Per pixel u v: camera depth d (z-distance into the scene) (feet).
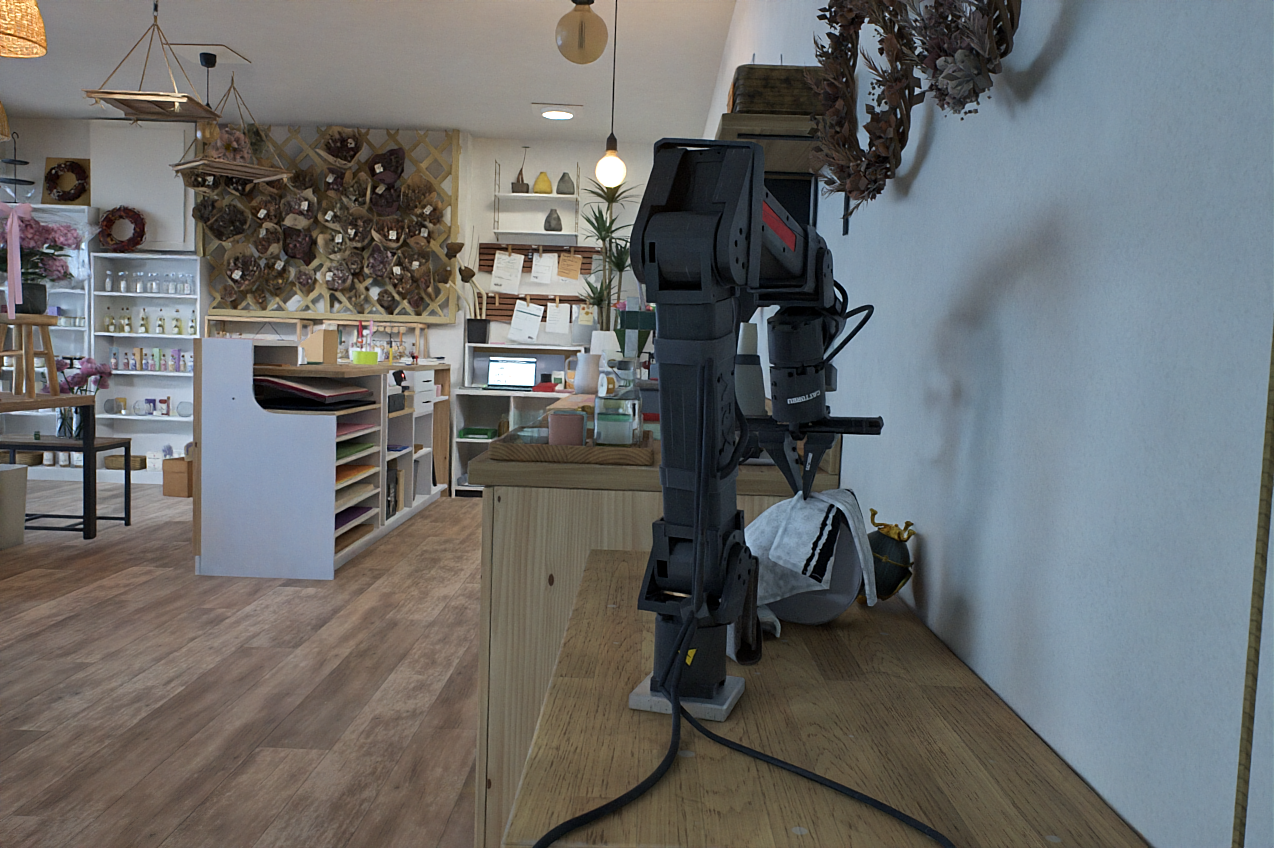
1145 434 2.183
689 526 2.760
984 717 2.785
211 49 18.055
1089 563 2.433
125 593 14.046
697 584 2.674
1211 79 1.973
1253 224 1.817
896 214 4.499
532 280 25.225
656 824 2.088
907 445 4.167
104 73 20.118
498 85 19.968
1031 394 2.840
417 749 9.021
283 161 24.612
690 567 2.779
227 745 8.961
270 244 23.691
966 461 3.393
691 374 2.667
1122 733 2.238
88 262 23.967
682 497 2.761
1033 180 2.883
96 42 17.976
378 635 12.470
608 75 18.954
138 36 17.521
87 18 16.612
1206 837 1.896
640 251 2.643
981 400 3.263
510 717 5.697
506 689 5.686
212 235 23.676
